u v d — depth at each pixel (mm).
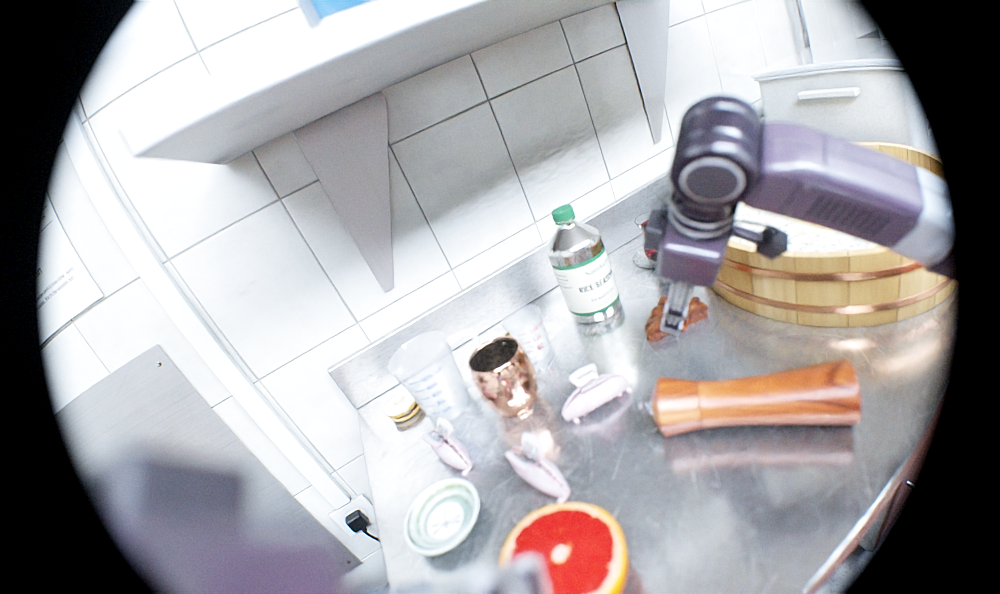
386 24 334
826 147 275
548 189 820
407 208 719
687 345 556
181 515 81
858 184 260
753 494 348
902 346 395
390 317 758
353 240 696
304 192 646
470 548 420
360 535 855
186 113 292
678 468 406
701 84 909
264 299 662
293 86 347
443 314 773
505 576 152
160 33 500
